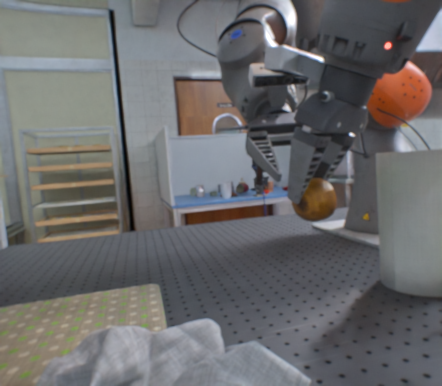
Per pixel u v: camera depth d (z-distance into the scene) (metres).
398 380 0.333
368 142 0.953
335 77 0.358
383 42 0.316
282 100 0.538
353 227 0.939
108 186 3.358
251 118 0.585
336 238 0.918
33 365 0.403
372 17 0.308
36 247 1.076
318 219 0.420
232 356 0.319
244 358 0.321
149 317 0.507
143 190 3.434
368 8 0.307
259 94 0.557
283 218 1.286
